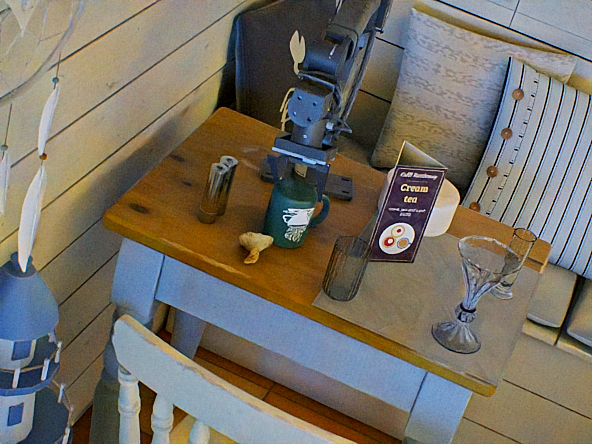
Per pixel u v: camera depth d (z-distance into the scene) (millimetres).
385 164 3216
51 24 1975
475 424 3080
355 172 2658
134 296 2399
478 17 3142
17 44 1895
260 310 2324
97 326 2803
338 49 2241
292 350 2338
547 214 2975
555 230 2983
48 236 2320
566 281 3000
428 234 2509
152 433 2976
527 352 2944
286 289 2245
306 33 2958
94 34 2144
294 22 2918
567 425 2989
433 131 3120
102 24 2158
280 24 2879
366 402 3168
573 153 2959
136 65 2383
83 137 2284
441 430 2292
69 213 2371
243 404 1809
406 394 2294
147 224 2300
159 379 1894
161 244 2282
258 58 2849
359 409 3185
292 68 2920
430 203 2346
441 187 2553
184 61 2628
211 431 2359
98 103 2284
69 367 2738
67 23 2027
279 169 2338
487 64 3054
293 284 2263
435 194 2337
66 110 2164
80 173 2341
